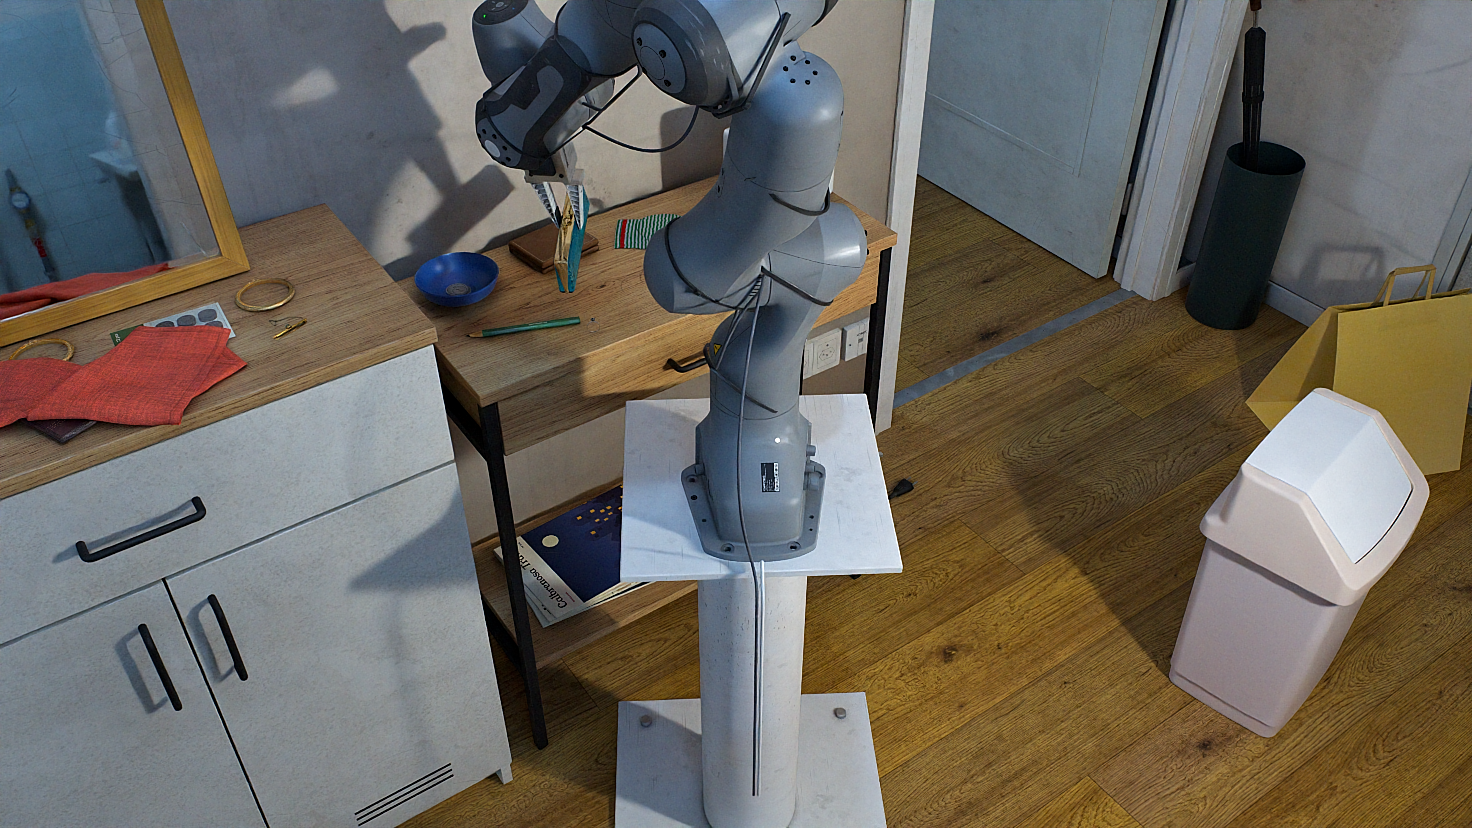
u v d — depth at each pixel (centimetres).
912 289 331.1
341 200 177.0
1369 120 284.7
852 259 137.5
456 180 186.3
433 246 190.0
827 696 224.4
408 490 161.9
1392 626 238.9
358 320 151.4
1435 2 263.1
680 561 148.7
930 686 227.7
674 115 203.7
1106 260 331.4
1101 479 271.9
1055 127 325.8
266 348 146.8
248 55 158.9
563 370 172.1
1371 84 281.2
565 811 207.3
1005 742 218.1
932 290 330.7
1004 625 239.1
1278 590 199.7
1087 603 243.6
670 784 210.0
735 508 147.4
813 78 112.7
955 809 207.6
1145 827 204.9
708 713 185.0
